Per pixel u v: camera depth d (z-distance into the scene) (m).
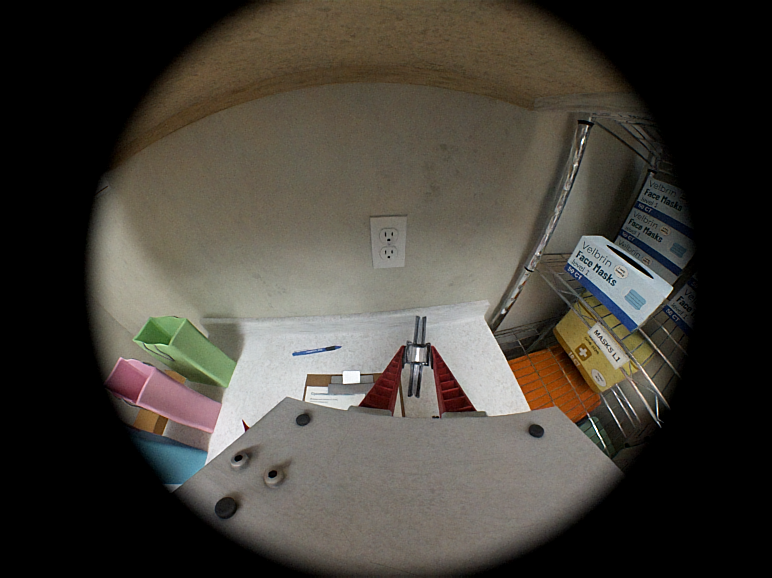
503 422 0.056
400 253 0.357
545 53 0.078
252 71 0.117
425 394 0.354
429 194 0.292
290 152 0.221
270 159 0.221
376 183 0.271
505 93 0.183
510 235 0.363
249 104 0.164
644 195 0.212
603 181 0.279
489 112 0.208
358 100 0.191
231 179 0.224
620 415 0.300
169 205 0.214
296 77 0.153
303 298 0.411
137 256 0.250
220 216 0.256
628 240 0.273
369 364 0.411
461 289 0.455
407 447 0.051
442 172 0.269
